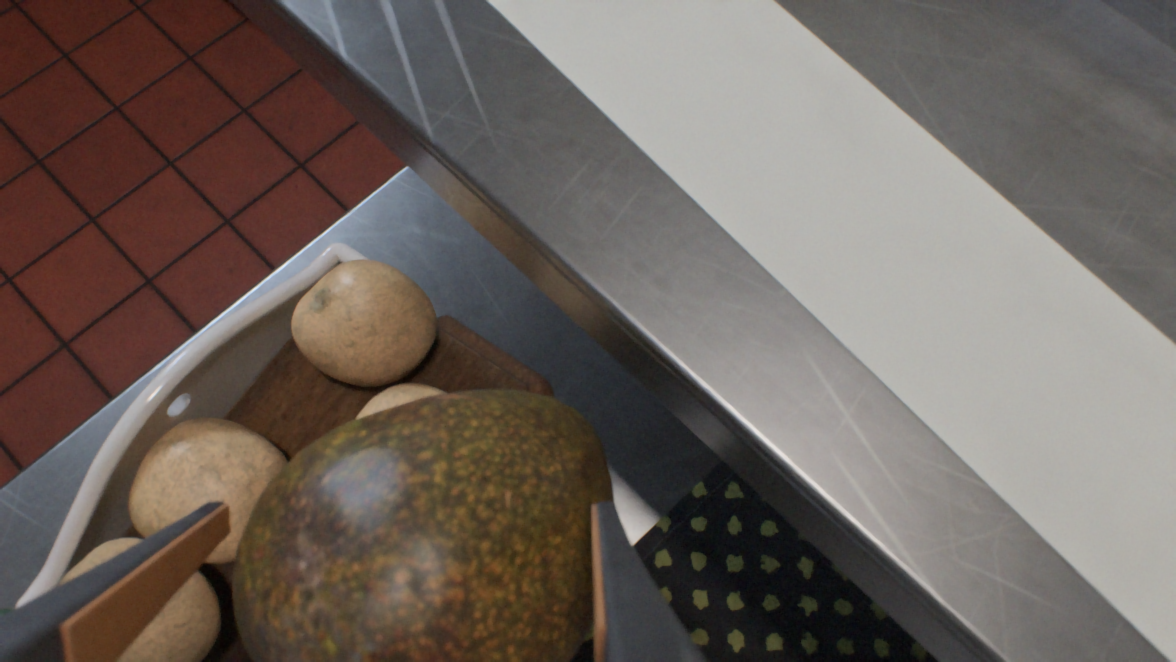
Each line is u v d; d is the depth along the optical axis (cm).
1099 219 21.3
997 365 19.7
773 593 41.9
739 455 20.3
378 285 28.6
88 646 12.2
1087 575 18.0
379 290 28.5
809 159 21.5
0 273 138.1
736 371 19.4
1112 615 17.8
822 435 19.0
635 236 20.6
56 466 43.0
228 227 142.7
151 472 26.9
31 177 144.5
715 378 19.3
